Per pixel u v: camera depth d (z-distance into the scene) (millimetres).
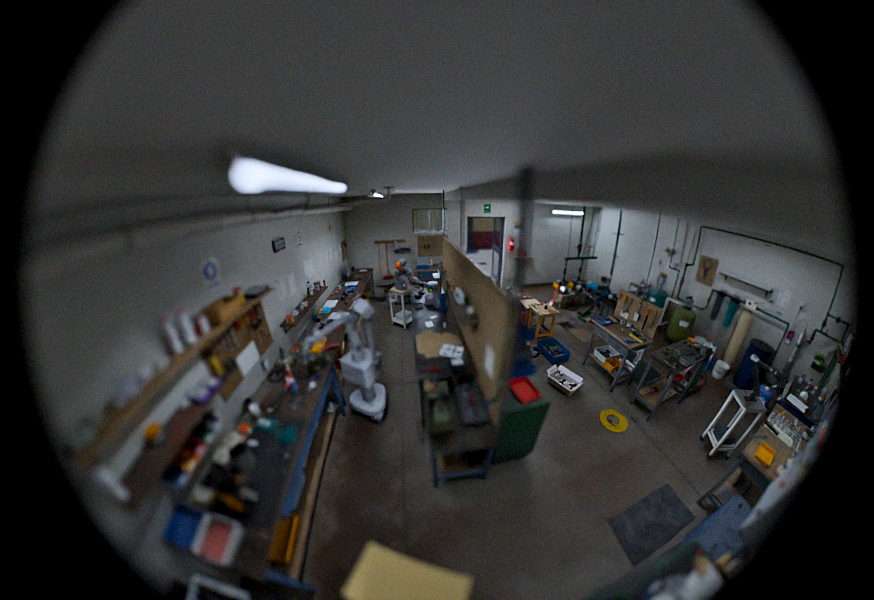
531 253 6426
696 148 358
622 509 1270
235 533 626
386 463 2025
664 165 560
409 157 914
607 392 2723
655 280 4335
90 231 450
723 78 116
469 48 206
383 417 2521
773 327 1674
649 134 376
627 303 2919
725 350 2562
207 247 1358
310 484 1548
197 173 591
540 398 1784
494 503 1604
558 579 880
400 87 306
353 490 1708
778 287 1622
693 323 3093
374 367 2404
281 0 102
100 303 511
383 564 771
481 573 1033
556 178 1206
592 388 2848
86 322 420
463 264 2730
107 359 508
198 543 479
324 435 2085
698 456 1416
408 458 2094
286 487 1031
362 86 291
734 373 2281
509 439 1839
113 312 585
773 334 1660
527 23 153
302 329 3003
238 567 488
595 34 145
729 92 130
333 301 3936
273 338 2246
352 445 2200
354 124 462
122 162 254
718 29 64
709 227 2869
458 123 491
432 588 657
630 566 776
